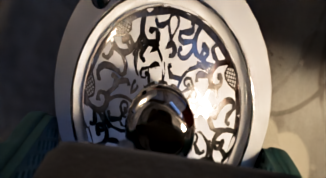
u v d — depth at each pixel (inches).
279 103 7.34
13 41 7.27
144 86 4.03
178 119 3.48
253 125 4.61
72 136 4.70
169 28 4.12
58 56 4.82
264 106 4.74
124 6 4.29
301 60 7.20
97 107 4.27
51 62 7.32
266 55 4.75
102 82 4.22
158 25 4.13
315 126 7.40
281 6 7.05
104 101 4.22
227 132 4.32
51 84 7.39
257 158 5.00
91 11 4.51
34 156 4.27
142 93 3.55
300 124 7.40
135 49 4.10
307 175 7.56
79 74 4.42
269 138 7.46
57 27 7.20
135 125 3.51
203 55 4.13
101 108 4.25
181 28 4.13
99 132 4.33
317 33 7.12
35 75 7.36
